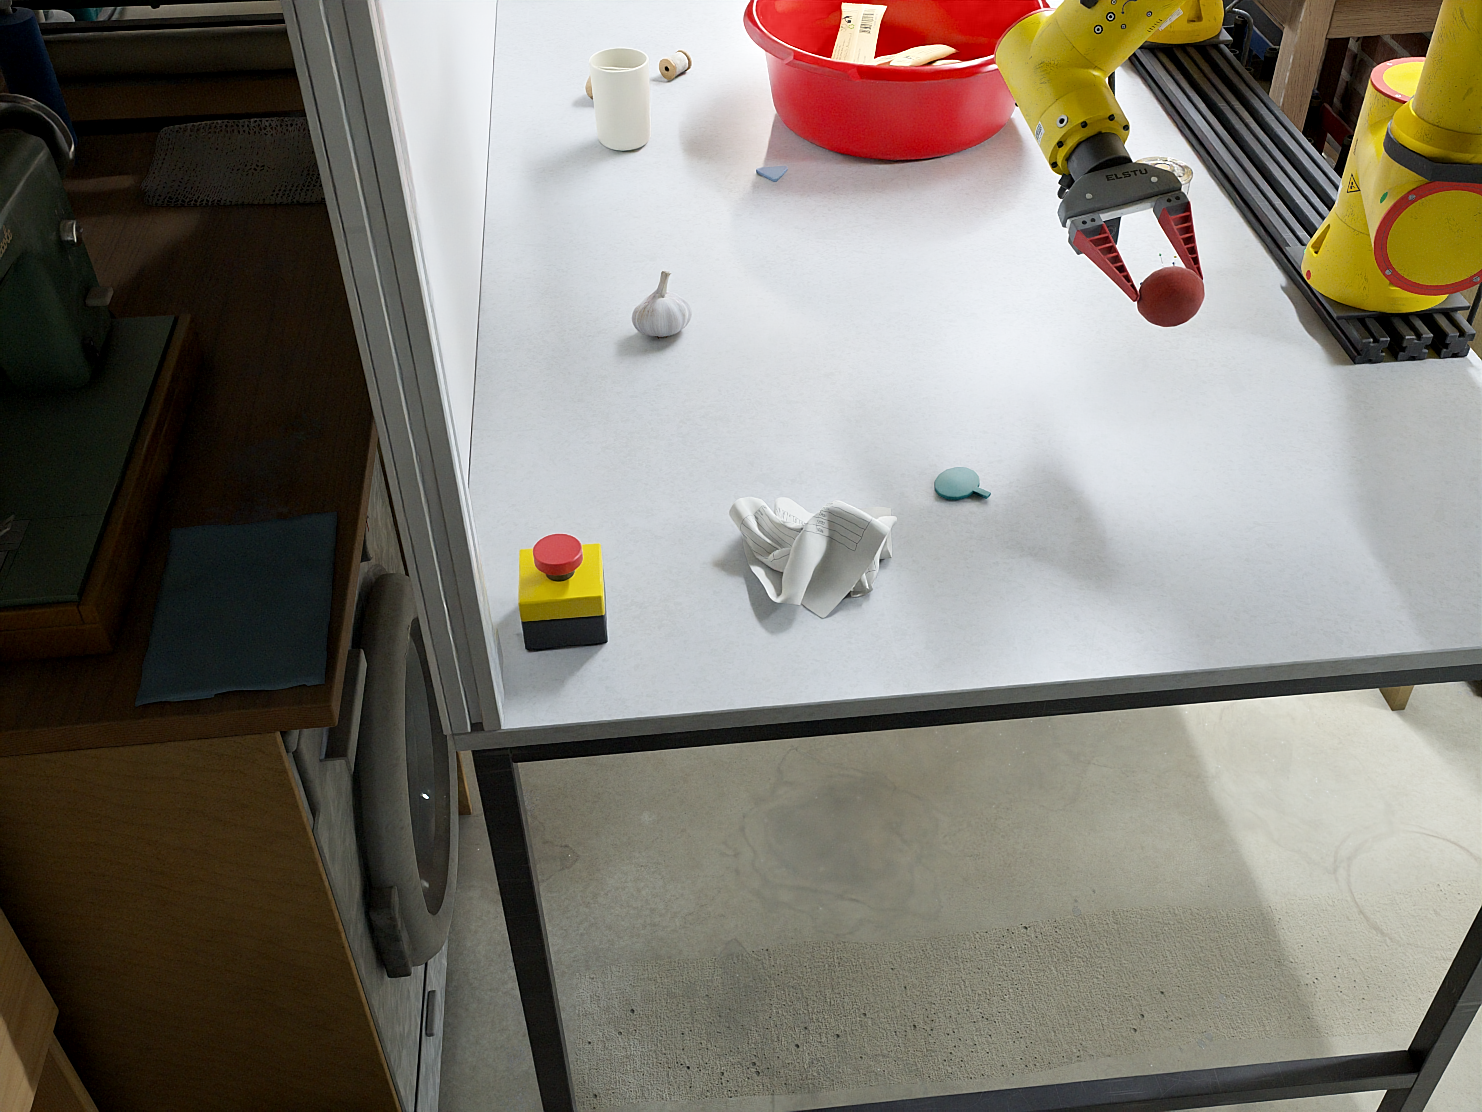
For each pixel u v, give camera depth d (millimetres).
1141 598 1258
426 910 1591
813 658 1208
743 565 1296
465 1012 2002
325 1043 1515
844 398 1485
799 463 1406
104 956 1383
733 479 1388
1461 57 1254
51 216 1359
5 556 1245
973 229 1741
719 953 2066
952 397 1484
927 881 2153
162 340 1493
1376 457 1401
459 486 995
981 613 1246
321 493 1410
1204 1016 1984
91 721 1191
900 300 1625
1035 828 2224
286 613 1277
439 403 949
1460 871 2158
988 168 1858
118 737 1200
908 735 2367
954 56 2064
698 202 1801
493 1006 2008
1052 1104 1663
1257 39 3503
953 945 2070
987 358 1536
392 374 931
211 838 1292
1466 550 1299
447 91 1488
